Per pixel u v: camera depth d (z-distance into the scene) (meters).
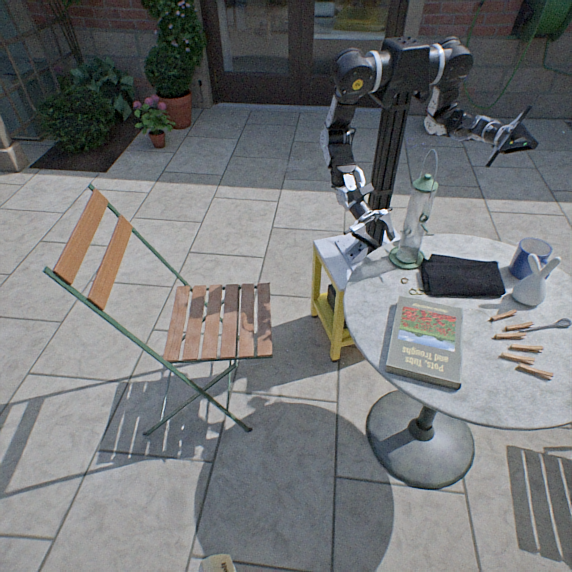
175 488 1.541
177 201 2.903
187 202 2.893
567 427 1.698
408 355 1.023
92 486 1.552
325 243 1.789
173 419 1.735
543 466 1.587
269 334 1.457
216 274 2.366
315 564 1.370
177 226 2.695
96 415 1.753
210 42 3.751
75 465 1.607
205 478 1.564
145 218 2.763
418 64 1.180
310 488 1.535
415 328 1.083
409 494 1.518
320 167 3.222
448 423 1.672
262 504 1.499
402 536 1.424
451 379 0.974
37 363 1.945
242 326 1.484
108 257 1.276
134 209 2.834
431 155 3.325
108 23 3.653
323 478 1.559
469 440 1.633
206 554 1.394
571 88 3.581
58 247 2.550
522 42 3.200
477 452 1.626
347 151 1.337
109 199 2.924
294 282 2.309
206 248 2.532
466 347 1.075
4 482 1.570
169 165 3.264
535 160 3.238
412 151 3.379
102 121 3.345
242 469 1.586
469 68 1.243
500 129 1.184
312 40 3.649
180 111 3.584
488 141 1.229
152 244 2.564
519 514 1.472
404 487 1.536
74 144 3.255
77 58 3.674
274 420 1.723
